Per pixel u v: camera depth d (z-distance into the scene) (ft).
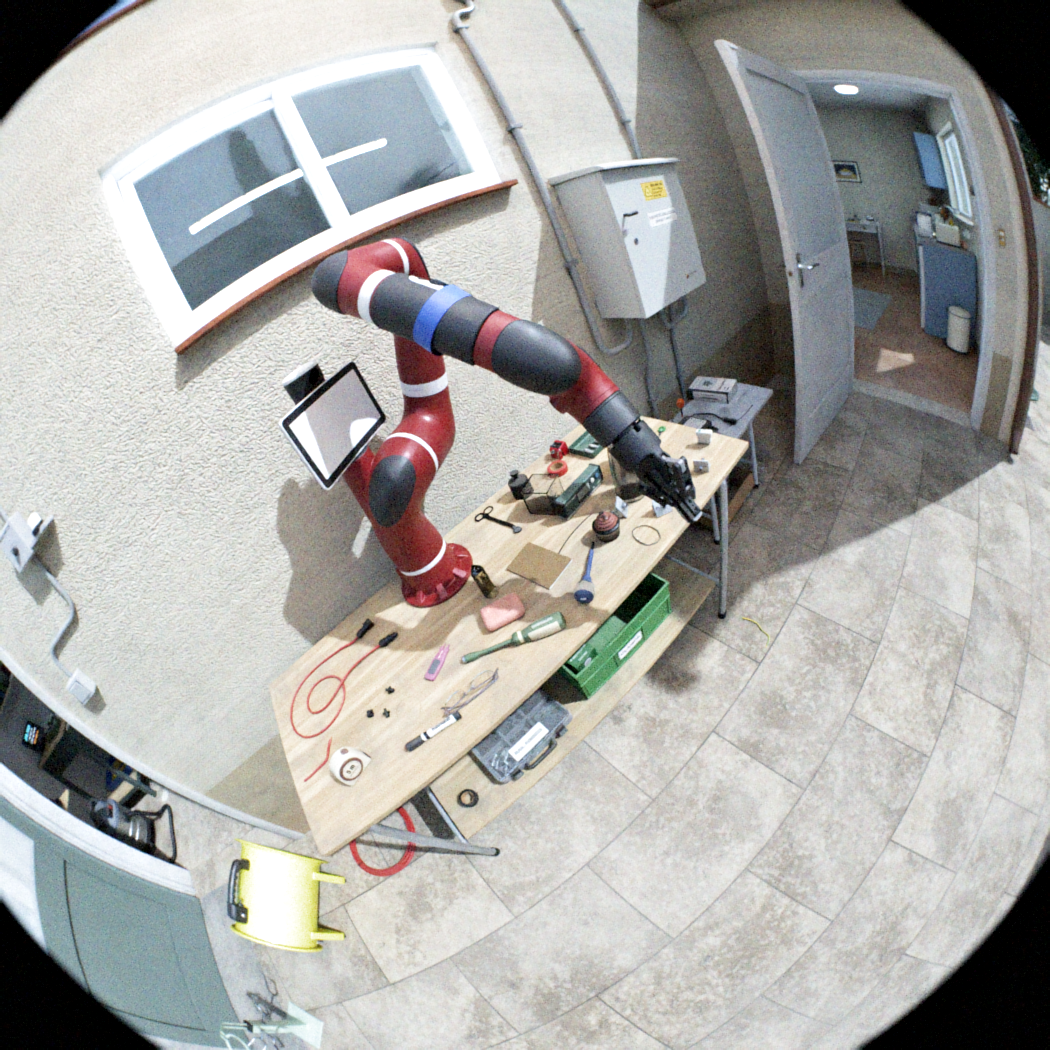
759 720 3.407
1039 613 1.584
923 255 5.156
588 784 3.685
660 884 2.534
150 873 2.557
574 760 3.964
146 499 2.196
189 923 2.275
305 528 3.103
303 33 1.259
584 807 3.493
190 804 4.683
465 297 1.599
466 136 2.712
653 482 1.987
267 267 2.415
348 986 2.013
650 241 3.460
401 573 3.277
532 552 3.152
